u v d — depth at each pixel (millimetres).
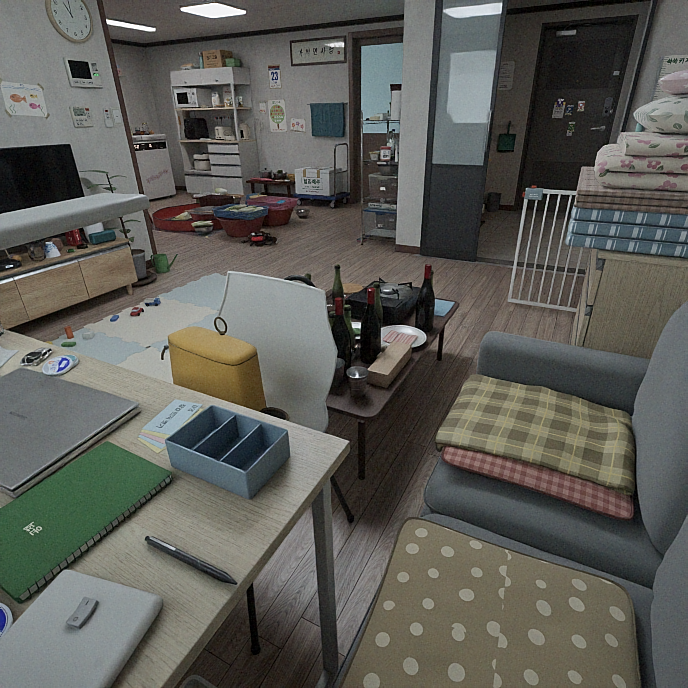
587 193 1338
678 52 2825
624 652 720
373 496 1551
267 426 668
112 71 3274
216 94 6633
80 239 2982
